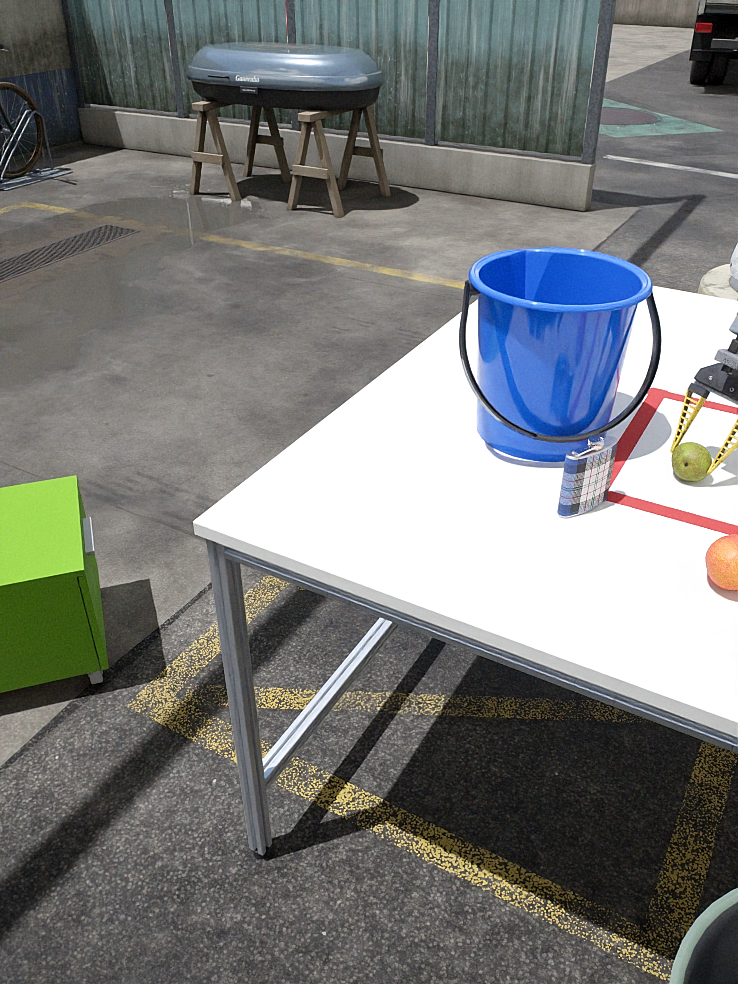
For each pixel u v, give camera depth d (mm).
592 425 1293
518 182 5611
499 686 2013
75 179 6281
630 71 11542
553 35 5064
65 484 2070
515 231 5122
